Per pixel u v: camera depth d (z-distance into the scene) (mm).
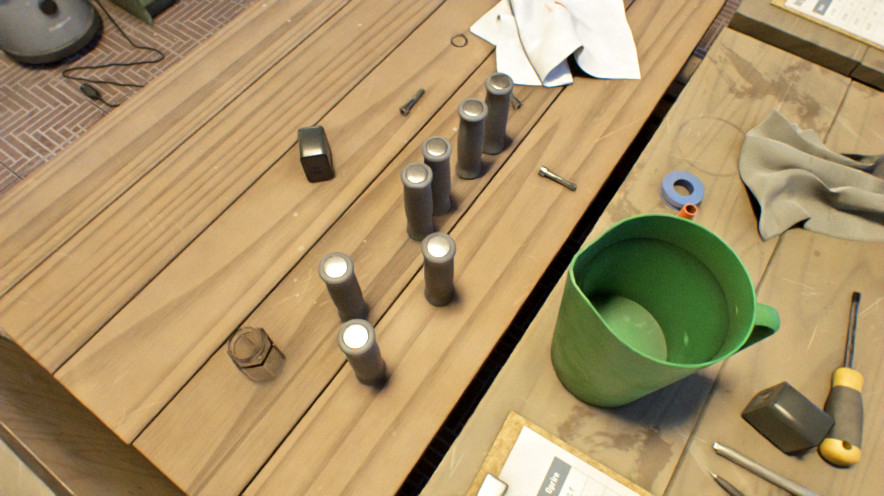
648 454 546
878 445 552
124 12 2106
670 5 949
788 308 623
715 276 456
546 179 768
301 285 687
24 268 696
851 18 840
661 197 694
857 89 788
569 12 868
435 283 613
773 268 648
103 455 667
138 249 710
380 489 574
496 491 517
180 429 602
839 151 733
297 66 871
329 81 856
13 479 485
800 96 781
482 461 542
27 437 550
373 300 678
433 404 617
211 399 618
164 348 646
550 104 840
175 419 607
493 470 535
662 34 913
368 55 884
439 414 612
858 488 533
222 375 631
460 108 660
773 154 694
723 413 566
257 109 827
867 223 674
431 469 1323
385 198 751
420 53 887
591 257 463
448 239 572
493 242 719
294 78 859
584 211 744
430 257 562
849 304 626
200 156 783
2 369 689
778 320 430
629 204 690
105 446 705
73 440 639
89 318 664
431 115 824
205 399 618
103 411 611
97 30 1981
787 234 670
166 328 658
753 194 674
